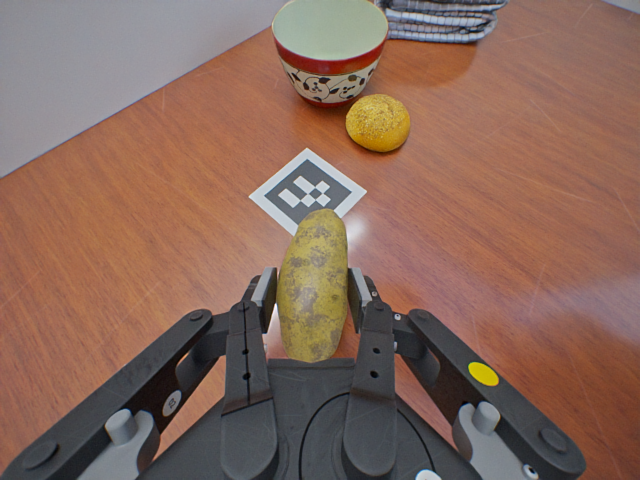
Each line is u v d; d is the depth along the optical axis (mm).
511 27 353
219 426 57
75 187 247
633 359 183
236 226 229
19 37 204
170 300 202
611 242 220
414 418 61
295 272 131
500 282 207
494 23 311
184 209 236
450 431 166
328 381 70
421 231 226
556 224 228
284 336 129
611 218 230
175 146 268
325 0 267
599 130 274
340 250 138
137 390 64
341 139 270
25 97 228
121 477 52
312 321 122
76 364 184
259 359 69
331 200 239
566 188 243
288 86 305
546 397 174
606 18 361
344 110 288
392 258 215
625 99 293
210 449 53
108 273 211
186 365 93
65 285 207
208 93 301
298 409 62
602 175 249
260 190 244
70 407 173
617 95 296
